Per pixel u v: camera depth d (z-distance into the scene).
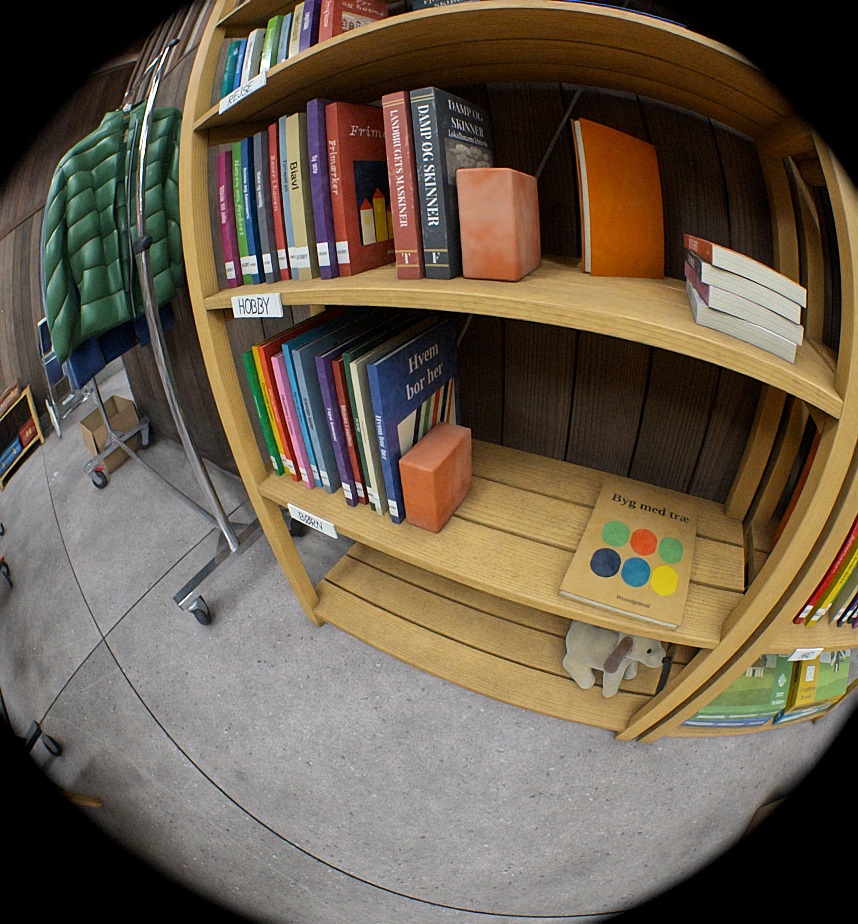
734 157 0.244
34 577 0.891
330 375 0.509
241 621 0.940
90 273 0.557
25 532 1.132
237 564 1.116
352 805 0.517
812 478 0.207
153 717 0.610
